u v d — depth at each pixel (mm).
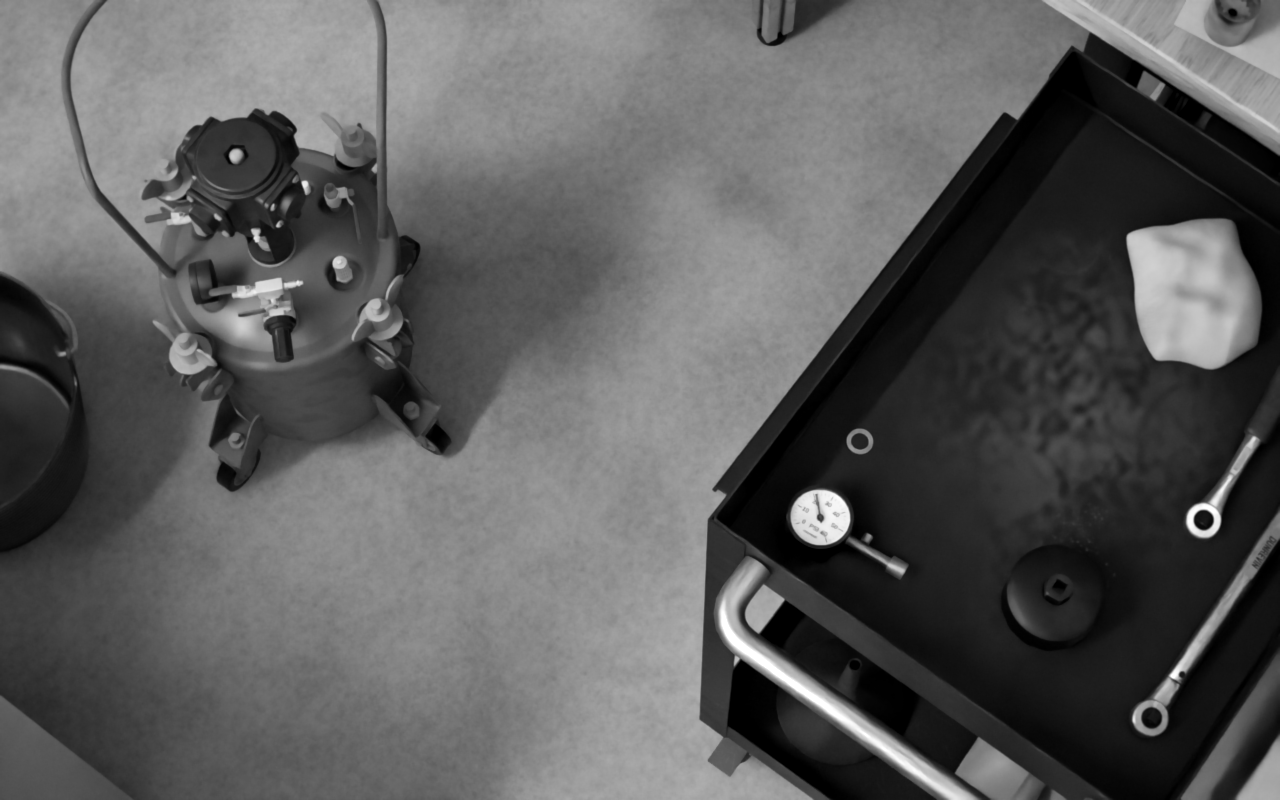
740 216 2886
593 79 2956
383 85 2249
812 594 1802
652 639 2700
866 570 1865
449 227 2887
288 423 2645
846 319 1961
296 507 2762
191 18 2998
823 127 2928
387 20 2991
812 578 1863
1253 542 1867
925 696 1832
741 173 2907
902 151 2915
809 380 1942
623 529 2747
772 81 2952
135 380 2822
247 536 2750
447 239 2881
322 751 2659
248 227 2312
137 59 2978
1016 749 1784
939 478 1891
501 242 2879
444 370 2821
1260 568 1839
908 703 2525
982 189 1977
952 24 2978
